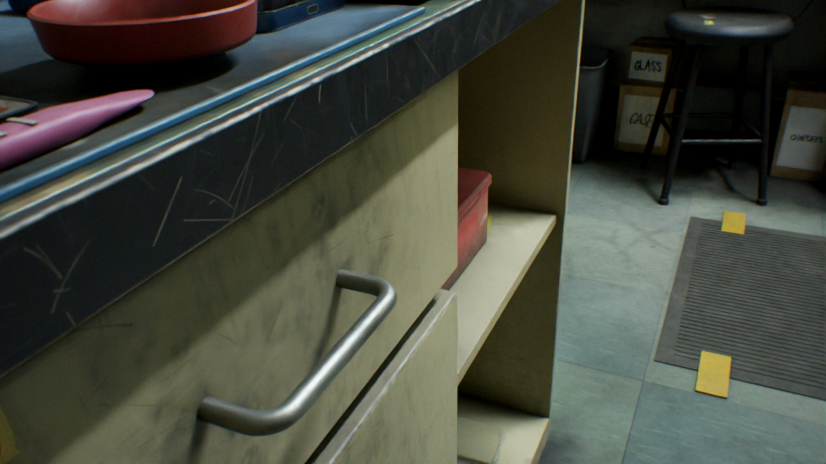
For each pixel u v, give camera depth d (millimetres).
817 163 1972
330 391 357
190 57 233
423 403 490
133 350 226
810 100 1918
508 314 1035
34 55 281
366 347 387
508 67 876
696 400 1216
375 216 370
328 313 340
